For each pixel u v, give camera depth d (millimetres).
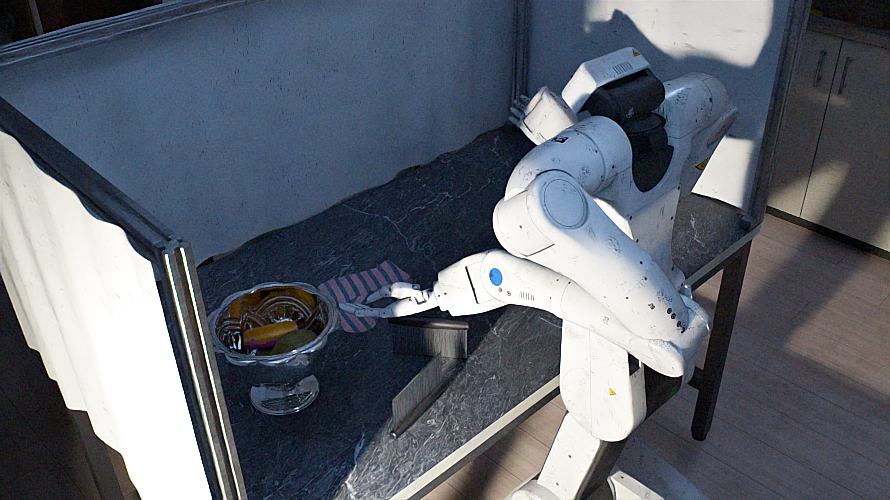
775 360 2679
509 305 1750
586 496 1659
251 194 1937
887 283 3020
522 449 2381
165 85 1670
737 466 2309
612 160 1152
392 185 2196
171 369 929
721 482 2262
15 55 1399
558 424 2461
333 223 2040
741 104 1950
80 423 1758
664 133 1271
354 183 2148
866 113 2914
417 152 2269
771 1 1790
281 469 1382
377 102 2078
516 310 1735
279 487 1349
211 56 1720
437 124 2285
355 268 1875
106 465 1850
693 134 1296
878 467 2290
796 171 3201
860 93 2902
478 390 1535
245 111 1835
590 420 1428
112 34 1506
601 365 1351
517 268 1314
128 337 1010
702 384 2292
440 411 1491
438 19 2132
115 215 926
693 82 1306
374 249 1939
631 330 1135
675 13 1982
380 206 2105
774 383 2588
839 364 2655
